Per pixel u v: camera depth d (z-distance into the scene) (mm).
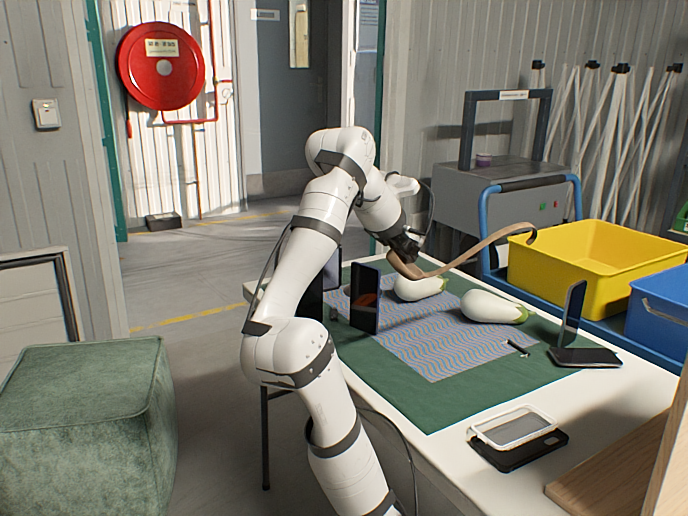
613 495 782
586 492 786
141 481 1504
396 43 2713
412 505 1723
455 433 929
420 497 1754
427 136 2986
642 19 3097
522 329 1279
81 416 1433
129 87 3768
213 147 4418
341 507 773
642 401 1025
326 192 753
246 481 1805
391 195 903
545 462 868
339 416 706
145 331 2735
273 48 4692
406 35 2709
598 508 759
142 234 4126
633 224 3122
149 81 3824
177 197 4388
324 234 736
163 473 1575
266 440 1690
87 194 2170
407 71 2787
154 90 3860
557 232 1709
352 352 1167
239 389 2288
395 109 2814
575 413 987
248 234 4171
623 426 955
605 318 1427
